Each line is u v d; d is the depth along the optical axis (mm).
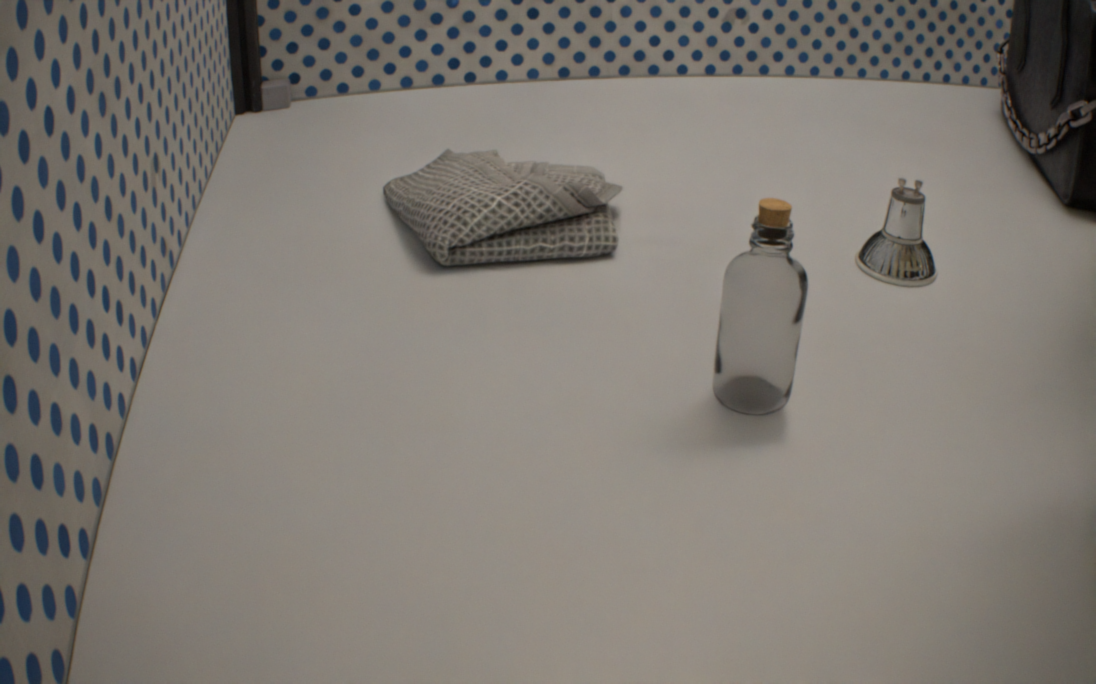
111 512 356
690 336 490
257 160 743
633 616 319
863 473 388
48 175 320
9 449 262
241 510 363
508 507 370
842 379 454
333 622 313
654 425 420
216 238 603
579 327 497
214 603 316
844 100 933
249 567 335
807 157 755
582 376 455
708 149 762
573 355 472
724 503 372
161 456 392
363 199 658
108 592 315
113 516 354
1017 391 443
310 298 525
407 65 915
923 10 994
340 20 873
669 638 309
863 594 324
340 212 637
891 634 305
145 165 492
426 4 885
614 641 308
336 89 911
